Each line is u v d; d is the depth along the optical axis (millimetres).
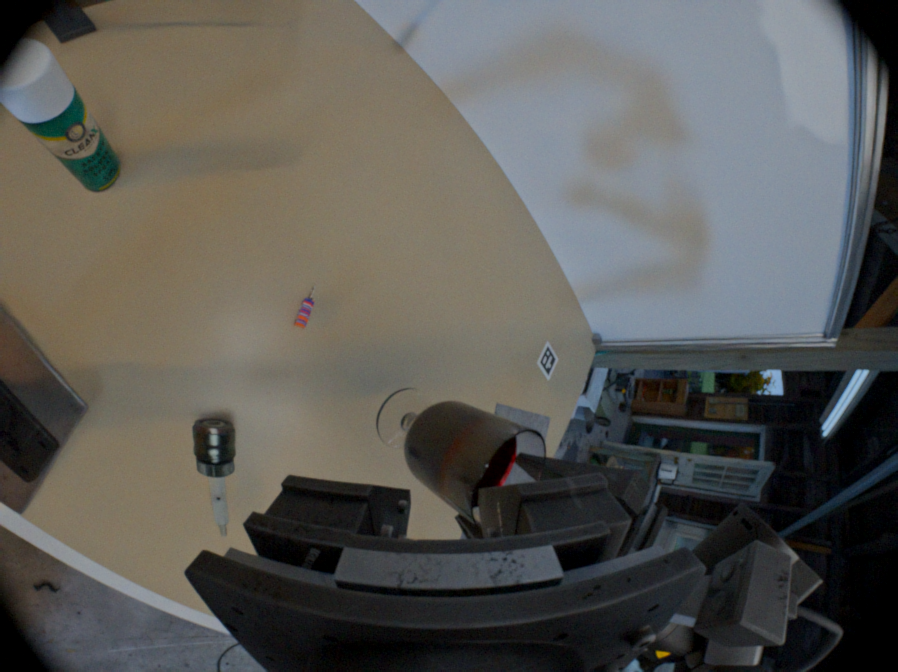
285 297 362
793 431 1756
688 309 609
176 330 267
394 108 466
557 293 774
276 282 354
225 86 267
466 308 562
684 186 412
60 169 132
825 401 1521
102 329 197
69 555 119
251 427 325
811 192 219
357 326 428
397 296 472
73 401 160
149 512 211
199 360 286
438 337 520
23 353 117
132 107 181
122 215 205
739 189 329
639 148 419
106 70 137
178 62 206
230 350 314
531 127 523
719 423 2596
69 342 164
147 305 240
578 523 52
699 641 76
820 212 223
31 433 113
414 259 493
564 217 665
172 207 252
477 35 389
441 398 520
